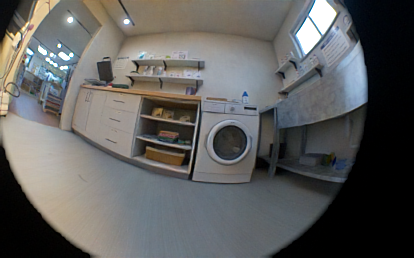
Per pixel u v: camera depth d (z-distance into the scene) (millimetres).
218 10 1615
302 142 834
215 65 1903
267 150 1302
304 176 481
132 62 2235
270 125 1419
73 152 707
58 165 368
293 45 1167
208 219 347
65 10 1289
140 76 1845
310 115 486
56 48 2821
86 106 1344
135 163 1059
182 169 982
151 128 1509
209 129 1049
